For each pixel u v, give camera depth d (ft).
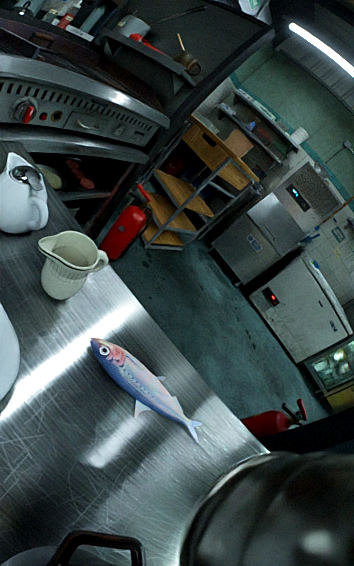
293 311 7.869
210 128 7.018
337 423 1.824
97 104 1.874
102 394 0.943
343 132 6.283
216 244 8.203
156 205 5.917
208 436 1.178
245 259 7.912
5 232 1.003
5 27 1.068
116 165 3.769
